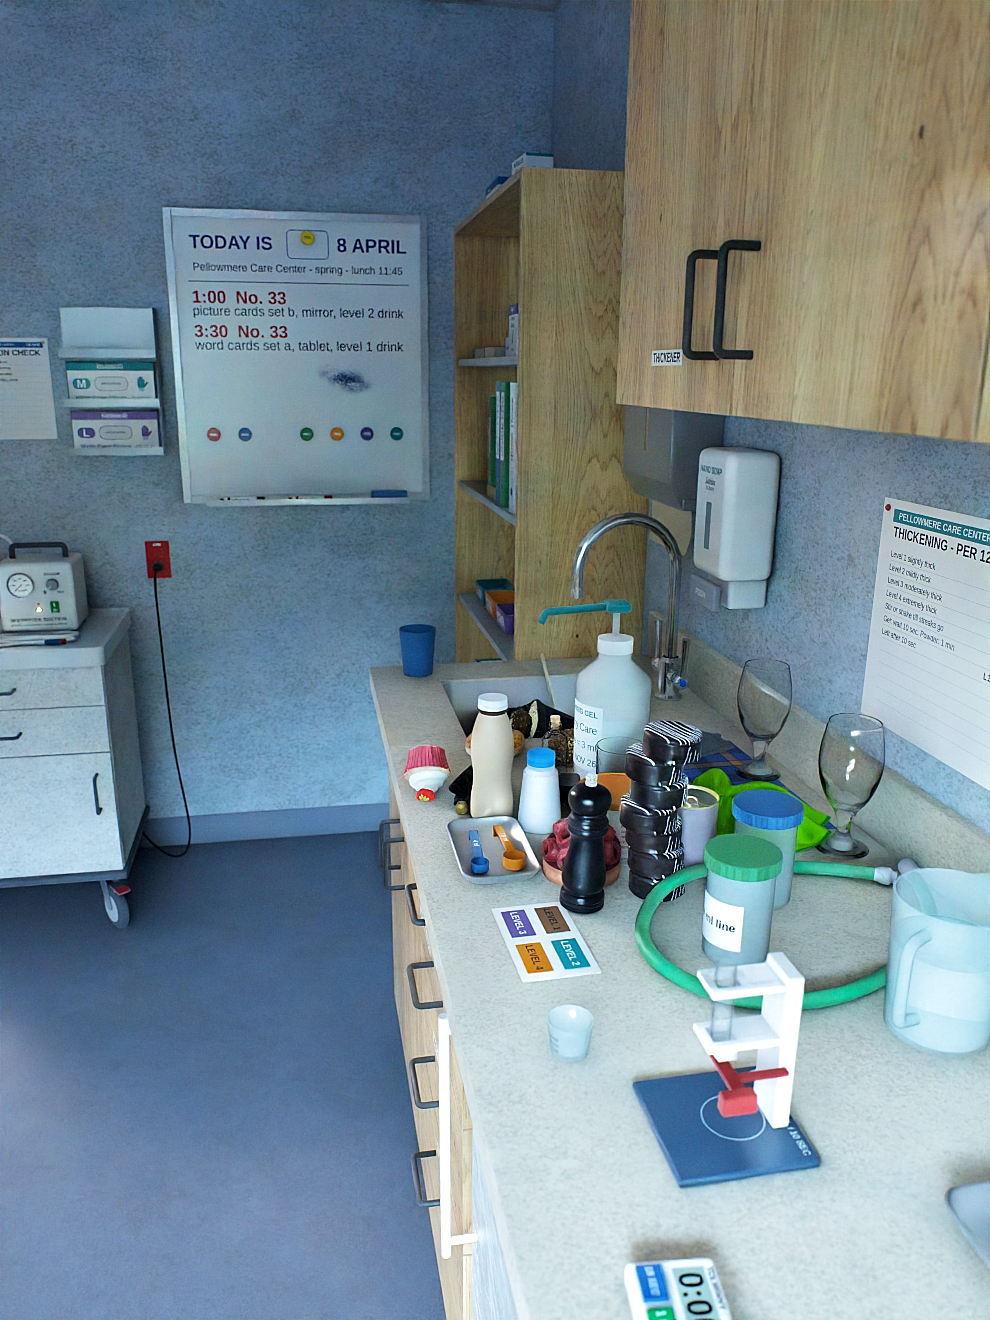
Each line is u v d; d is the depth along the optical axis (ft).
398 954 7.129
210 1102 7.041
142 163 9.018
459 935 3.683
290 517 10.151
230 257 9.337
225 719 10.605
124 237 9.158
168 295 9.366
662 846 3.893
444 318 9.897
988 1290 2.247
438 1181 5.122
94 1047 7.596
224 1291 5.573
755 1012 3.249
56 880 8.910
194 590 10.171
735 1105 2.477
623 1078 2.939
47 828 8.823
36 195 8.927
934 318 2.287
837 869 4.104
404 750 5.479
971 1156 2.643
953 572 3.917
